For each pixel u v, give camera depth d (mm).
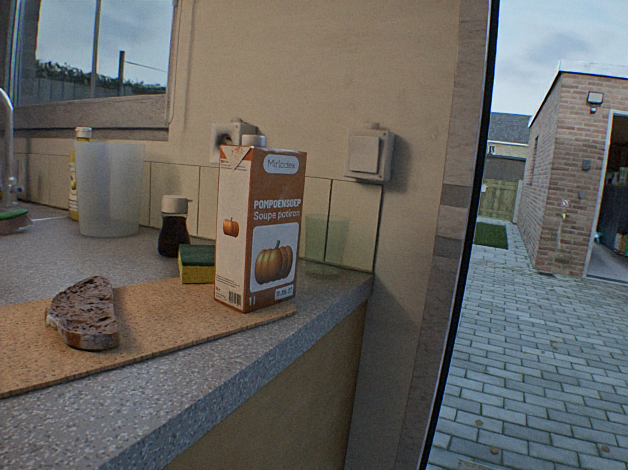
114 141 935
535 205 6032
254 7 717
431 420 739
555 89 5038
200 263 533
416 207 645
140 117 1013
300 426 501
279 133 734
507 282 4173
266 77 729
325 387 564
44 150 1083
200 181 823
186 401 287
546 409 1818
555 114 4832
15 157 1159
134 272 575
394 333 693
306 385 495
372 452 748
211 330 402
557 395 1947
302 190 489
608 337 2776
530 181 8040
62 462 207
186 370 330
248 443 380
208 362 347
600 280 4589
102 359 320
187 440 285
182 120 831
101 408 263
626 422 1676
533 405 1851
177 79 822
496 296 3651
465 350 2453
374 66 639
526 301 3552
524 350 2491
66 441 224
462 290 681
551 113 5314
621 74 4082
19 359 298
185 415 279
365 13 630
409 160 639
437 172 622
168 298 476
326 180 700
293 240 494
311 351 491
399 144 642
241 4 729
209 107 795
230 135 717
